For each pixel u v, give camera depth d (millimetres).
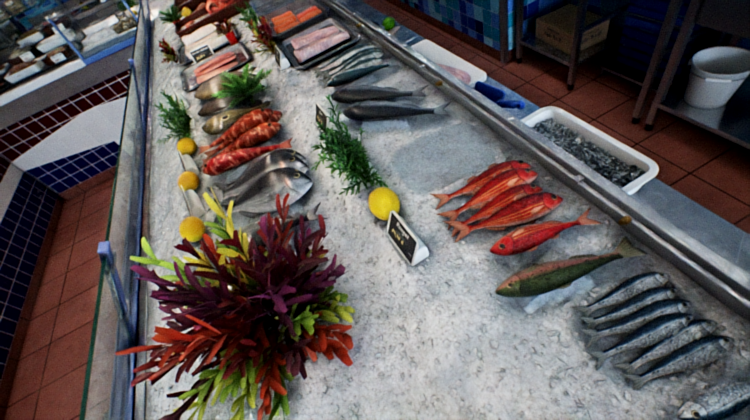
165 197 1120
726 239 670
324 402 576
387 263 681
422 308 605
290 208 869
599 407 452
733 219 1576
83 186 3184
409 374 567
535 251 596
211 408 618
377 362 592
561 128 895
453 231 673
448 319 571
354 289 694
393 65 1076
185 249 531
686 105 1796
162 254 969
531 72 2611
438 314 580
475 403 499
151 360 535
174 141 1281
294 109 1141
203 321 576
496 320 550
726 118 1685
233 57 1595
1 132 2689
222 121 1180
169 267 619
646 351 470
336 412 562
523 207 632
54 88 2653
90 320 2203
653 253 553
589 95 2303
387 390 560
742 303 446
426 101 955
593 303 528
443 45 3183
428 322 587
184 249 530
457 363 535
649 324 476
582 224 591
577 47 2145
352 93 980
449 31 3254
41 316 2341
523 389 486
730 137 1625
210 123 1188
